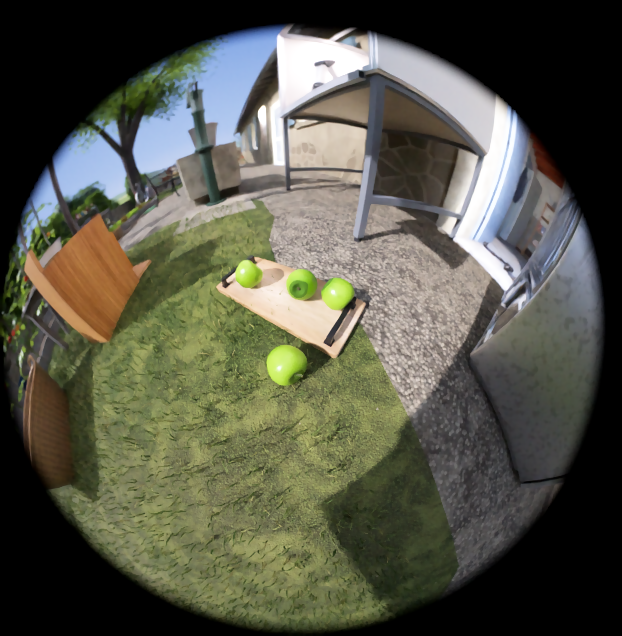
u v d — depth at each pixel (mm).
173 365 375
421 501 186
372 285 520
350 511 202
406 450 263
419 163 767
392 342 408
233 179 1116
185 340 410
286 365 298
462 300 498
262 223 792
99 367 346
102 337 376
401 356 386
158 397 324
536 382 118
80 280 241
